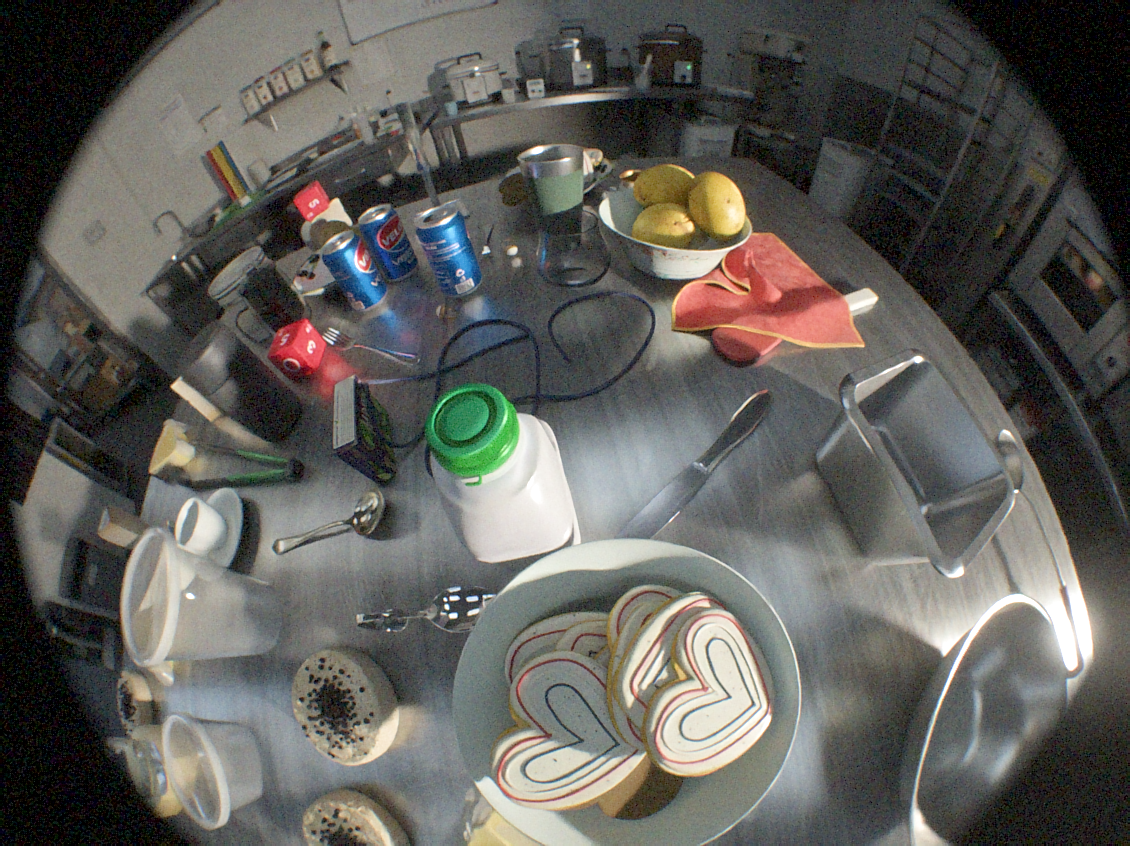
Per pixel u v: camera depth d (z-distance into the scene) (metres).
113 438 1.777
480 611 0.248
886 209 1.453
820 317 0.367
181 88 0.652
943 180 0.859
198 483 0.322
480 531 0.159
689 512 0.280
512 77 1.509
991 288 0.818
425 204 0.671
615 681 0.141
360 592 0.263
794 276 0.428
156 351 1.440
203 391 0.247
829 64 1.379
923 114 0.759
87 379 1.725
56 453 0.723
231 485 0.332
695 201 0.343
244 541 0.291
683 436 0.317
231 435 0.377
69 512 0.616
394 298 0.477
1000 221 0.617
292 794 0.150
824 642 0.208
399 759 0.185
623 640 0.158
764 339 0.353
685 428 0.321
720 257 0.372
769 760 0.122
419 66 1.313
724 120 1.502
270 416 0.327
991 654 0.137
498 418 0.143
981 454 0.178
